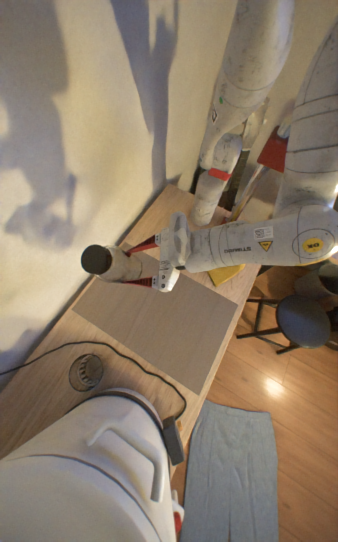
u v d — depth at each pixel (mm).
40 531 155
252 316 1391
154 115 530
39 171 325
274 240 215
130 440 214
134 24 345
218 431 1109
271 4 182
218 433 1105
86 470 175
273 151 390
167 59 465
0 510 159
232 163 467
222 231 261
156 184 768
